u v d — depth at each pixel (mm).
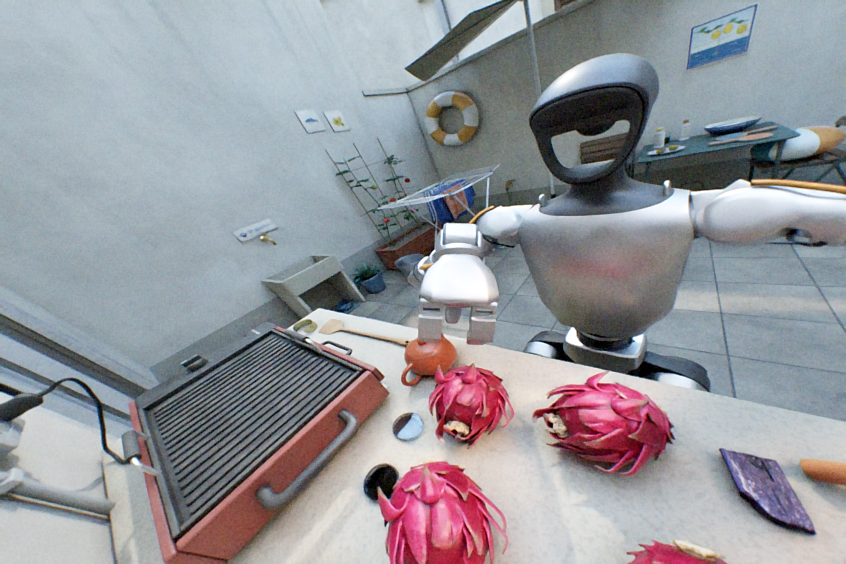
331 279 2498
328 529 317
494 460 334
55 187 1367
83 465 499
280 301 2240
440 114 3070
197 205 1788
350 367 437
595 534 254
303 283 2021
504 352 489
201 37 1730
